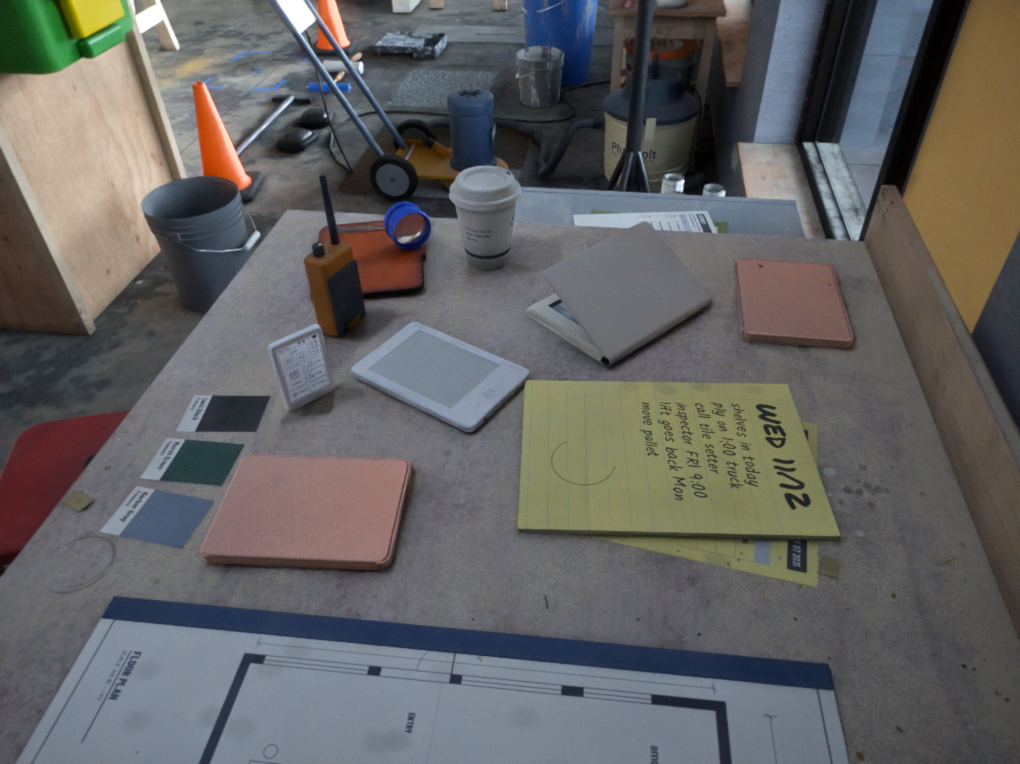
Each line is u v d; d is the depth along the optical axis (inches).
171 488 30.56
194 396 34.77
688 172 131.49
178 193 101.55
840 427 32.29
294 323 38.97
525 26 161.18
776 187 86.66
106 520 29.38
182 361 36.80
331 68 173.44
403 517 29.15
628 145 91.28
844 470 30.45
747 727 22.58
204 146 123.17
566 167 134.12
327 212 35.07
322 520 28.47
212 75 175.26
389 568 27.38
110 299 104.94
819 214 81.98
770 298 38.76
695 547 27.75
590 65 166.20
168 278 109.46
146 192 110.87
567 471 30.35
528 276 41.81
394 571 27.28
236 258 99.78
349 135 147.10
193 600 26.54
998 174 46.46
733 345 36.74
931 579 26.50
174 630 25.49
